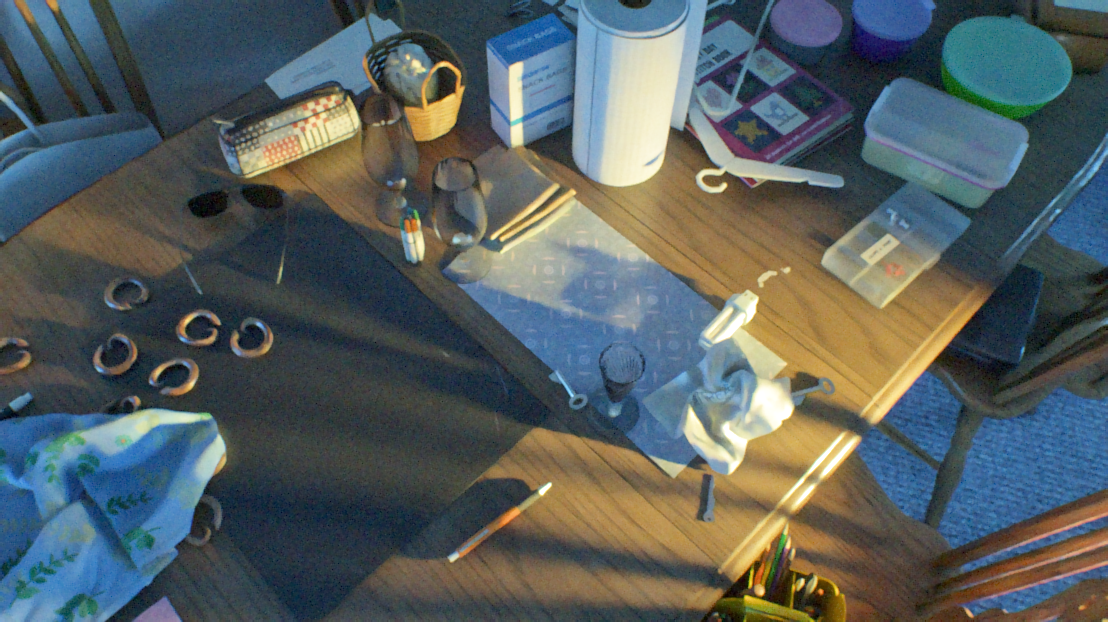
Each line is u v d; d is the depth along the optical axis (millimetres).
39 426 1072
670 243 1255
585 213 1281
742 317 1154
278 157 1299
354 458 1069
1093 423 1937
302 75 1432
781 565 1227
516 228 1242
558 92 1306
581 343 1162
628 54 1102
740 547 1020
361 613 973
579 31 1142
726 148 1304
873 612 1276
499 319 1181
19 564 967
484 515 1035
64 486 1033
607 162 1274
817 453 1081
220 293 1198
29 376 1129
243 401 1109
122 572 982
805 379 1137
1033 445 1907
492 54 1236
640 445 1083
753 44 1423
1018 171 1333
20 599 946
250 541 1012
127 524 1008
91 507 1031
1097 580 884
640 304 1196
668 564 1005
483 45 1476
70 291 1201
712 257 1242
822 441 1090
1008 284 1525
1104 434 1922
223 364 1138
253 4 1857
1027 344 1523
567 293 1205
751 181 1312
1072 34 1404
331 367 1137
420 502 1039
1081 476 1869
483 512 1037
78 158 1408
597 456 1076
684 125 1378
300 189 1303
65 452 1031
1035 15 1411
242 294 1197
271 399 1111
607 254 1241
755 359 1151
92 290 1202
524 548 1014
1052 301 1573
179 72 1828
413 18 1512
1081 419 1942
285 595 979
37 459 1004
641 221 1276
